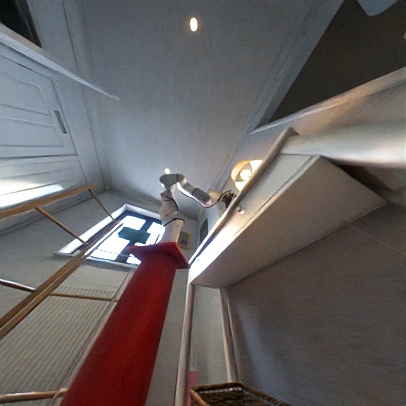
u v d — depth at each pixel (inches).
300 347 12.20
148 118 55.28
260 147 36.36
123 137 60.83
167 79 46.72
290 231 12.24
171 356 32.60
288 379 12.24
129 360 6.94
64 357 24.66
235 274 21.04
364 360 8.66
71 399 5.74
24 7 29.24
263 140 36.04
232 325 22.29
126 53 42.56
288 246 14.26
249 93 49.00
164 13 37.12
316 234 12.51
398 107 11.36
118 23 38.47
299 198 9.32
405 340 7.57
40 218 47.63
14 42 20.66
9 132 33.26
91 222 56.27
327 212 10.30
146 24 38.50
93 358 6.86
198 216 99.40
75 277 37.79
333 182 8.31
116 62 44.02
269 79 45.83
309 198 9.30
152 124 56.84
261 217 10.78
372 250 9.98
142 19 37.90
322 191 8.84
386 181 8.11
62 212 54.32
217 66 44.24
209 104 51.55
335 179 8.15
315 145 7.47
